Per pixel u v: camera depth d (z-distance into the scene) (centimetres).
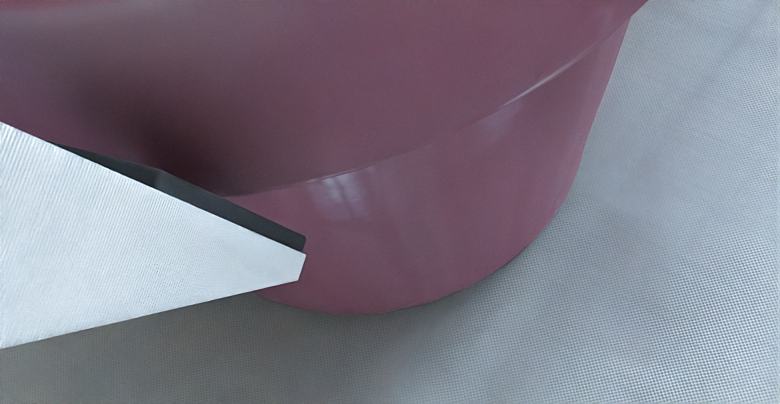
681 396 18.9
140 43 9.4
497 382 19.8
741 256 20.2
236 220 9.8
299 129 10.8
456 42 10.4
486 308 20.6
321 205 14.3
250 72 9.9
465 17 10.2
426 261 18.0
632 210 21.2
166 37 9.4
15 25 9.2
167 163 11.1
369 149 11.4
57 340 22.1
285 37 9.6
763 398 18.6
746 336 19.3
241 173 11.3
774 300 19.5
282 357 20.9
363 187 13.9
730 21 23.2
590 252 20.9
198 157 11.0
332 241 15.8
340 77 10.2
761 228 20.4
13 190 6.4
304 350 20.9
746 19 23.1
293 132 10.8
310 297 19.5
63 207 7.0
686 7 23.6
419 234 16.5
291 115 10.5
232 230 9.5
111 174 7.4
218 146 10.8
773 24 22.9
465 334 20.4
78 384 21.5
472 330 20.4
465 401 19.7
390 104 10.8
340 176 13.4
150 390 21.1
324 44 9.8
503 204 17.2
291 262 11.0
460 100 11.2
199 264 9.0
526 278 20.8
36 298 7.0
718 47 22.9
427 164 13.9
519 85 11.5
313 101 10.4
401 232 16.1
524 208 18.3
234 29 9.4
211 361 21.1
